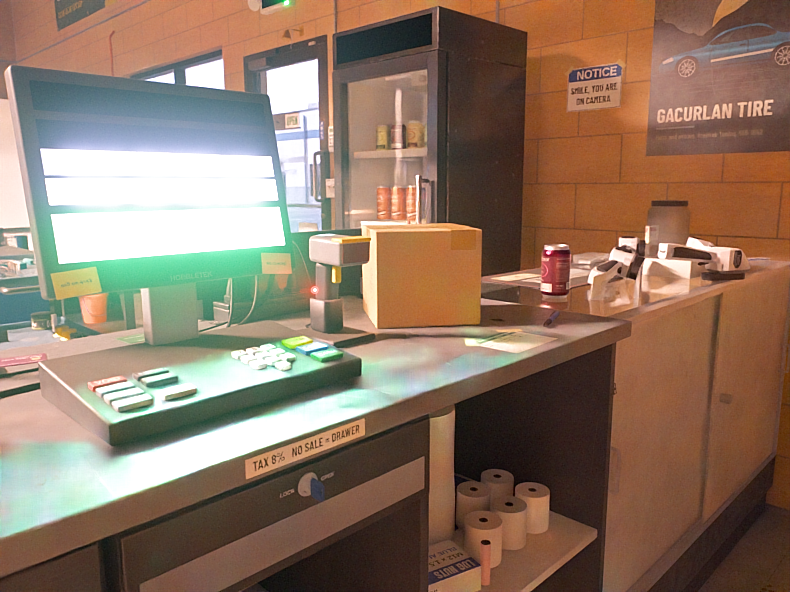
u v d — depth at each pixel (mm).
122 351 825
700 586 1918
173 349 845
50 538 502
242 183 892
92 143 754
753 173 2322
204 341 885
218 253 857
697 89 2419
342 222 2785
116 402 657
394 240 1144
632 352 1413
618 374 1375
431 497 1221
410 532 900
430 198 2405
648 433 1534
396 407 775
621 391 1396
